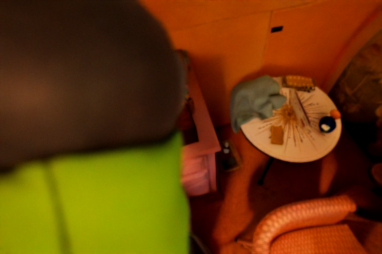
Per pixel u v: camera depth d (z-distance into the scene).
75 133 0.060
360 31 1.163
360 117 1.389
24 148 0.058
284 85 1.208
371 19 1.119
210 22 0.901
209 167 0.947
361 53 1.275
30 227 0.061
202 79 1.187
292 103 1.152
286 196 1.356
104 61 0.060
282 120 1.121
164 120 0.084
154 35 0.076
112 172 0.066
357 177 1.355
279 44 1.137
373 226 1.216
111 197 0.067
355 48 1.264
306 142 1.038
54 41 0.053
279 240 0.882
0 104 0.052
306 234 0.876
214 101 1.391
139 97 0.070
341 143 1.497
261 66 1.211
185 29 0.901
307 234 0.875
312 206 0.731
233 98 1.222
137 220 0.075
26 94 0.053
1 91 0.051
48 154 0.061
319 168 1.423
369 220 1.029
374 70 1.232
